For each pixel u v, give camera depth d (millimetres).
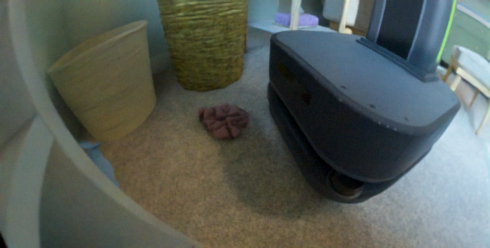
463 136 499
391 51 350
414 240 226
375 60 330
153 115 505
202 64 554
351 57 319
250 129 492
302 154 311
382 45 372
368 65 296
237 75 694
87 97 268
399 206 304
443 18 197
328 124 224
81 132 384
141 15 555
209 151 419
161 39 690
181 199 308
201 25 456
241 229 277
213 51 539
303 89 270
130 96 391
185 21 438
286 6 1050
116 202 76
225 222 285
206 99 593
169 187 324
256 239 264
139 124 457
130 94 389
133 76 382
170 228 153
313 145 274
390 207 306
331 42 395
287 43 348
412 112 184
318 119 244
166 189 319
